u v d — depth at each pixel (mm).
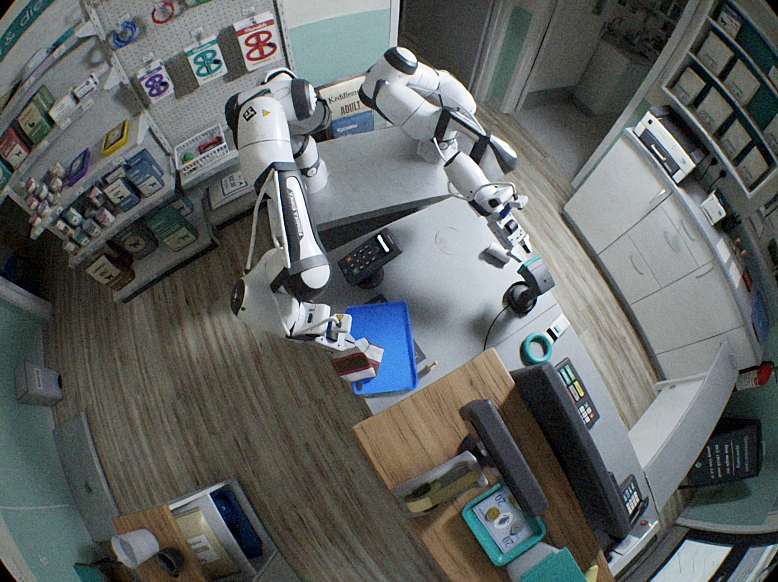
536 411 540
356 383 850
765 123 443
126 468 1253
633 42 1733
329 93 1542
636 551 543
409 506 403
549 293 967
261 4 925
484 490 463
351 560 1205
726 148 734
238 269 1749
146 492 1219
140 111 1019
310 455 1411
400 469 476
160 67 846
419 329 911
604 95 2146
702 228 951
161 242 1647
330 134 1796
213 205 1652
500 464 348
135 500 1181
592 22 1496
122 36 634
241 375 1536
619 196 1405
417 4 2322
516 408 517
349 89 1583
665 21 1726
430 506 391
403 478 471
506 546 415
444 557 414
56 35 322
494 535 426
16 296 1126
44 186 772
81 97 618
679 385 1322
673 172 1004
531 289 859
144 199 1248
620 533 356
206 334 1602
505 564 404
